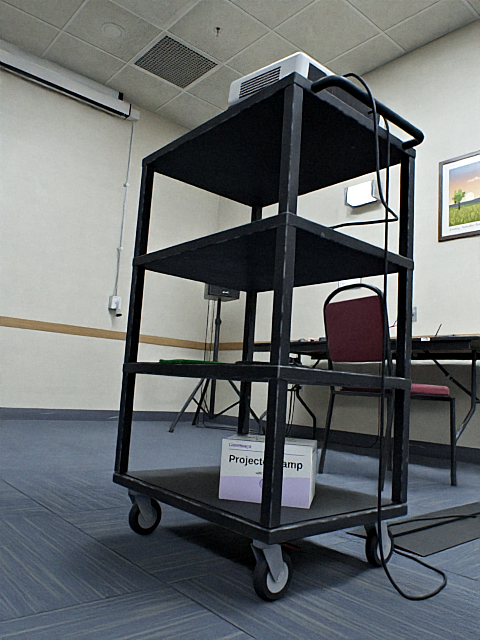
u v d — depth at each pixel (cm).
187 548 126.0
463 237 356.0
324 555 127.2
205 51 428.4
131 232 509.2
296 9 372.8
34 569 105.0
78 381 465.5
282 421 94.4
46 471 212.4
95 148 487.9
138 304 141.2
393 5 361.8
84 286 474.0
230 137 126.1
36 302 444.2
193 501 109.4
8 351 426.7
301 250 115.3
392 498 120.3
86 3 379.1
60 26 406.4
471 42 369.2
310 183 151.1
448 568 122.2
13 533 127.5
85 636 79.1
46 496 169.0
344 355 251.2
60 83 455.8
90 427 408.6
